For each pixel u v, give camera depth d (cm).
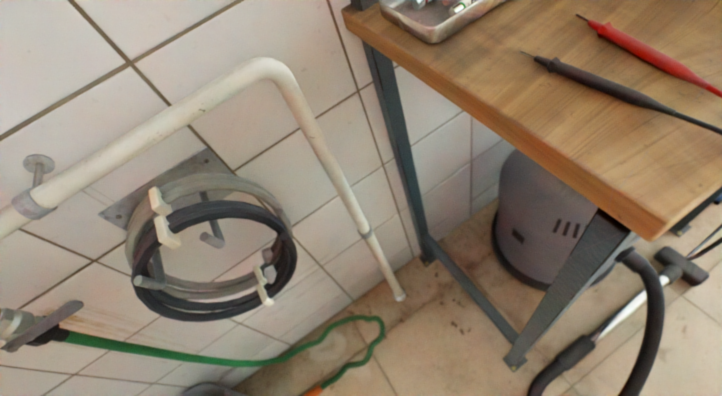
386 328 105.0
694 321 85.8
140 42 36.7
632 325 88.8
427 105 68.4
